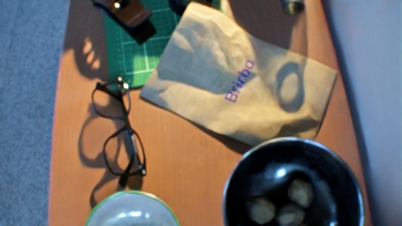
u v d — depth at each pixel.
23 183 1.225
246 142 0.486
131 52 0.535
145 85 0.510
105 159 0.451
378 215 0.472
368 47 0.487
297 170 0.456
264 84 0.524
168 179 0.468
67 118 0.493
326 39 0.566
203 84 0.520
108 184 0.462
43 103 1.348
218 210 0.456
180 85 0.515
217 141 0.491
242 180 0.439
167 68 0.521
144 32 0.539
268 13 0.579
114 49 0.535
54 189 0.454
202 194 0.463
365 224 0.456
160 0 0.575
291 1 0.499
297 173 0.457
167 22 0.558
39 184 1.228
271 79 0.527
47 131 1.305
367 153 0.504
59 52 1.437
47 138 1.295
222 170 0.477
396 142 0.428
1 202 1.192
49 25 1.488
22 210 1.188
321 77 0.526
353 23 0.525
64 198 0.451
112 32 0.547
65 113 0.496
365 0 0.481
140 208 0.433
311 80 0.520
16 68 1.401
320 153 0.426
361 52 0.508
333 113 0.516
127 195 0.411
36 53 1.432
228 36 0.533
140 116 0.500
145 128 0.493
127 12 0.521
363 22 0.494
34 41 1.454
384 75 0.450
